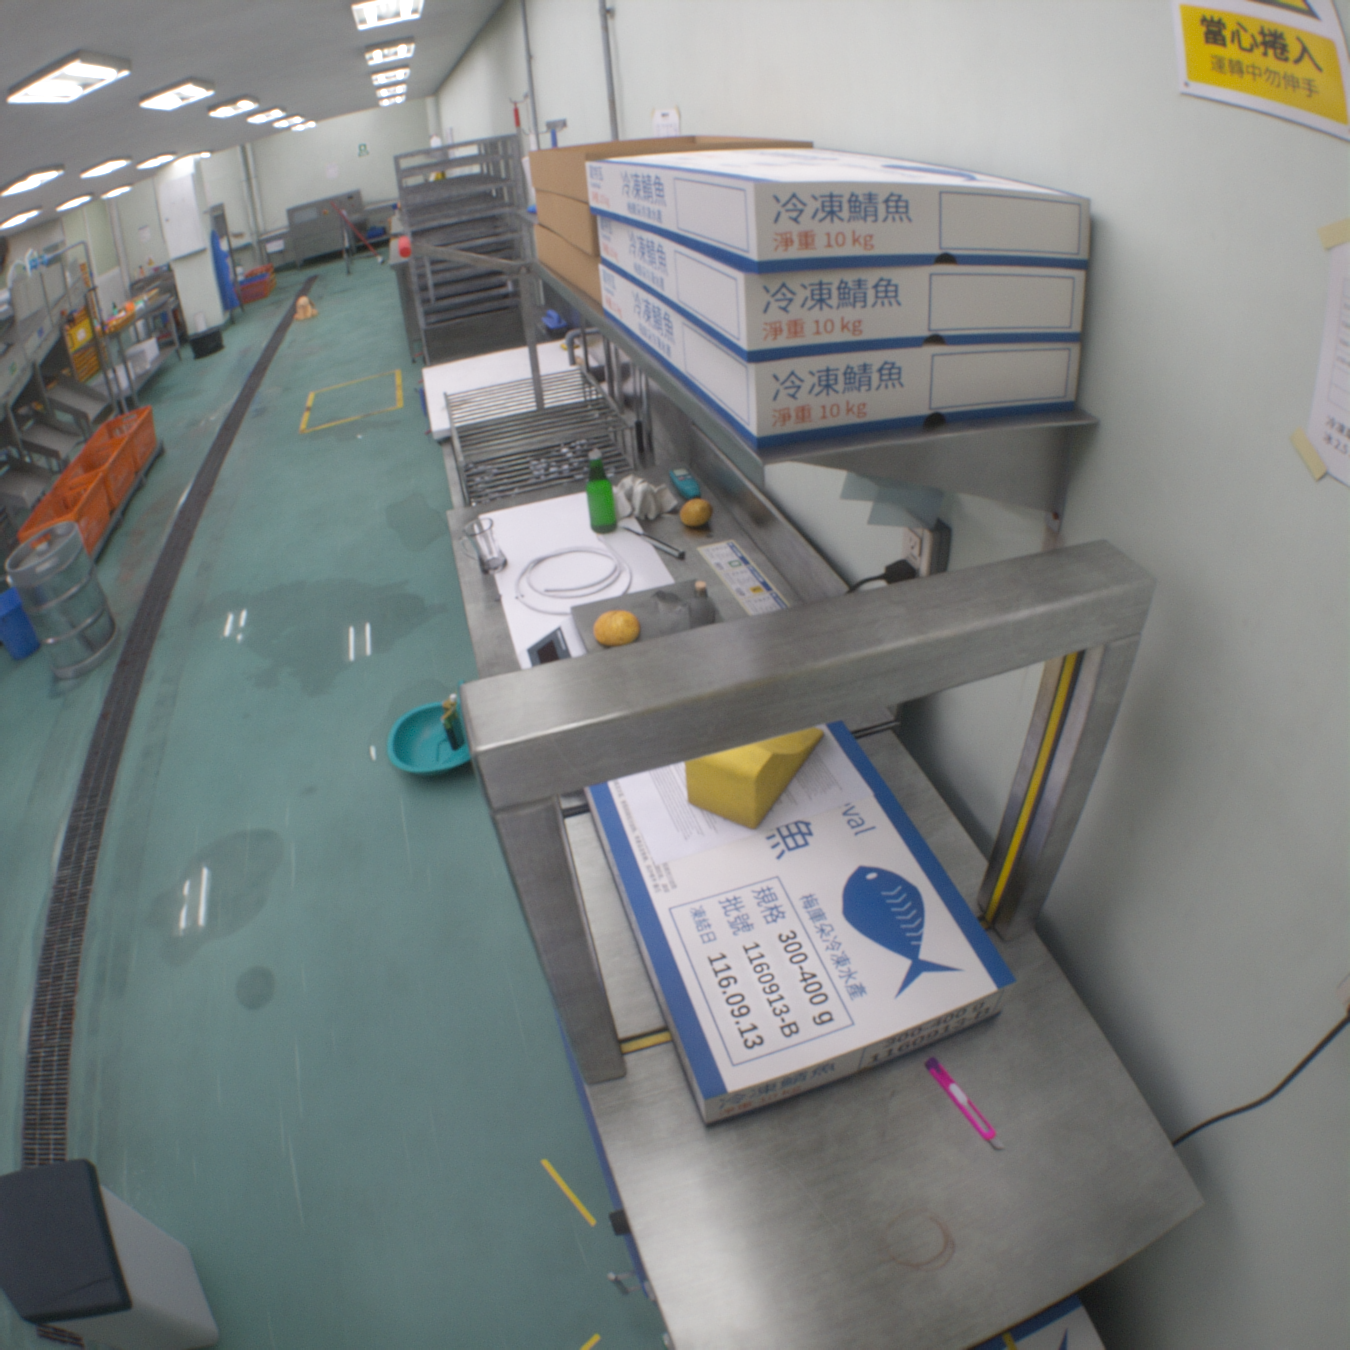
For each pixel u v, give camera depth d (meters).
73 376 4.613
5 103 1.496
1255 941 0.677
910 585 0.664
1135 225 0.607
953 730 1.269
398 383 5.609
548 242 1.442
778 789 1.078
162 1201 1.405
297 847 2.293
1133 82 0.509
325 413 5.306
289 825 2.362
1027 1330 0.855
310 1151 1.561
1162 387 0.662
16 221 5.234
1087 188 0.645
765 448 0.719
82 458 4.491
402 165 12.156
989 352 0.717
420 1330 1.236
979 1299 0.630
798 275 0.630
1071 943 1.039
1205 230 0.526
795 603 1.589
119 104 2.655
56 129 2.458
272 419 5.404
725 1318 0.655
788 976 0.888
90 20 1.185
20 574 2.729
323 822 2.367
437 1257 1.376
